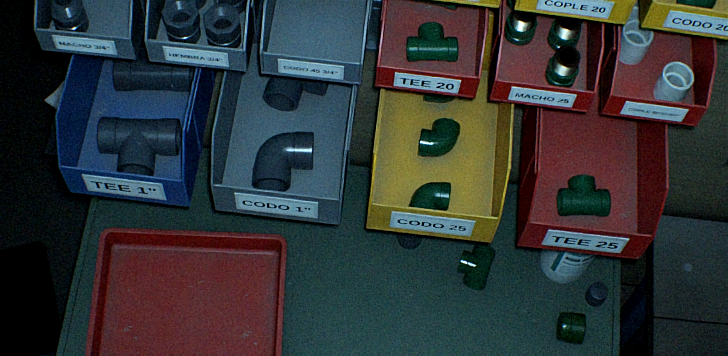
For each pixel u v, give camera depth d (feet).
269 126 4.323
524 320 5.089
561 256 4.929
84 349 4.910
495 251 5.241
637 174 4.304
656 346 5.198
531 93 3.600
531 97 3.624
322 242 5.216
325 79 3.679
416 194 4.125
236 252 5.155
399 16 3.798
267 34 3.655
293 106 4.303
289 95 4.235
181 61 3.655
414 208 3.966
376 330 5.031
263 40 3.559
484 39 3.522
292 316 5.040
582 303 5.141
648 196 4.087
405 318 5.064
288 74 3.674
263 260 5.145
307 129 4.325
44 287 8.200
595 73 3.567
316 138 4.310
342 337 5.007
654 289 5.334
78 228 8.442
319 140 4.307
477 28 3.793
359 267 5.168
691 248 5.446
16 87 8.993
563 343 5.046
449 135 4.232
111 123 4.133
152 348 4.918
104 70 4.400
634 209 4.244
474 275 5.061
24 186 8.581
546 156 4.326
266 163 4.092
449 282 5.157
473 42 3.767
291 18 3.773
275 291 5.073
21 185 8.583
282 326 4.879
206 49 3.579
